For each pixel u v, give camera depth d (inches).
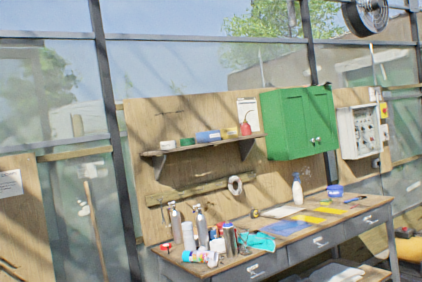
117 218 164.03
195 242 86.52
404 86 162.11
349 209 100.48
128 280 156.18
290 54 351.50
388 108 247.73
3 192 73.57
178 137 96.59
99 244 81.95
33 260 76.15
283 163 117.58
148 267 145.16
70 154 81.89
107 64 87.67
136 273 89.38
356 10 141.79
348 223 95.92
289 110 107.26
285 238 84.00
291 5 130.07
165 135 94.49
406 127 271.38
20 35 77.80
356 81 300.02
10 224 74.11
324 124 115.72
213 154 102.58
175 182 95.50
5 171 73.93
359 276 108.70
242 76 415.00
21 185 75.42
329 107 116.97
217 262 75.12
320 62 320.41
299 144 108.97
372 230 145.31
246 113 104.66
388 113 248.36
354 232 97.16
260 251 77.94
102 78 86.88
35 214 76.74
